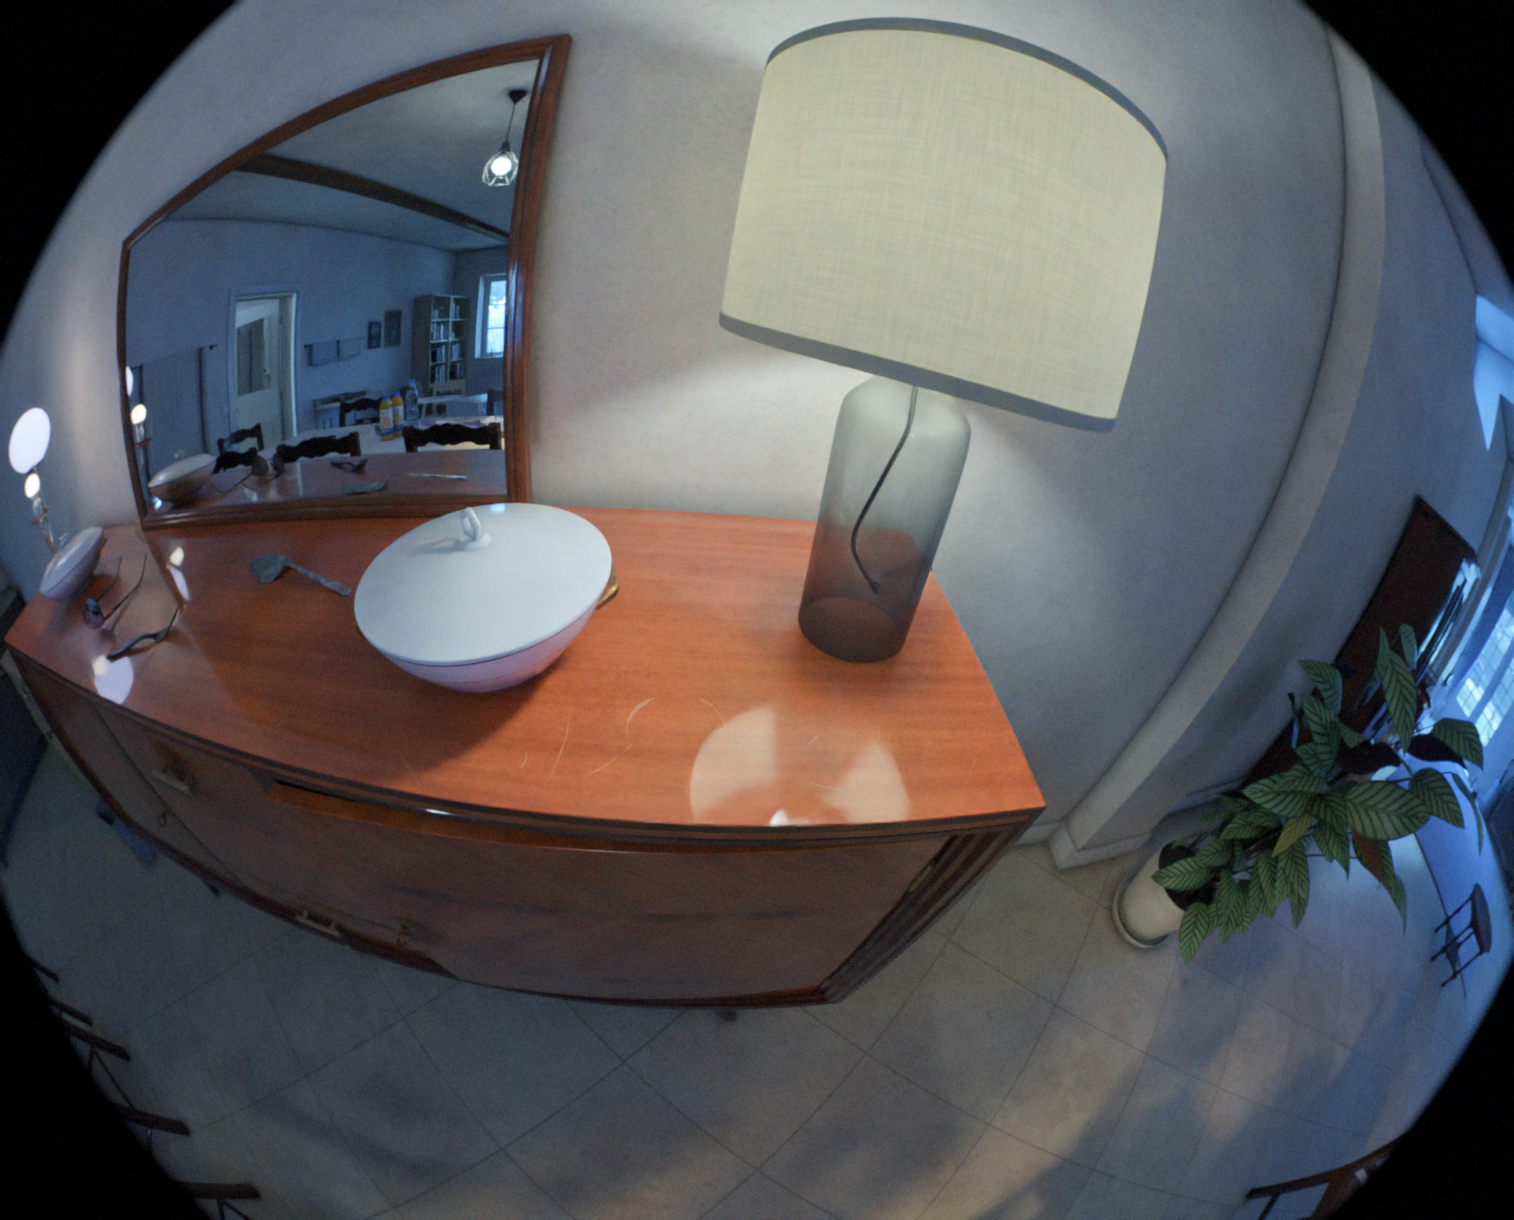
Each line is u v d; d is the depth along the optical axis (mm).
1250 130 280
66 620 257
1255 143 294
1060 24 263
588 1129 721
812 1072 916
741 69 356
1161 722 1098
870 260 222
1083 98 134
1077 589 858
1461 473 627
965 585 834
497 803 326
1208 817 924
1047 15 257
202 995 509
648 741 394
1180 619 936
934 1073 913
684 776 374
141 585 382
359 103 256
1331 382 523
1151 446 683
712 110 391
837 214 217
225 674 335
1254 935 1109
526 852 373
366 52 204
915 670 500
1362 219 254
